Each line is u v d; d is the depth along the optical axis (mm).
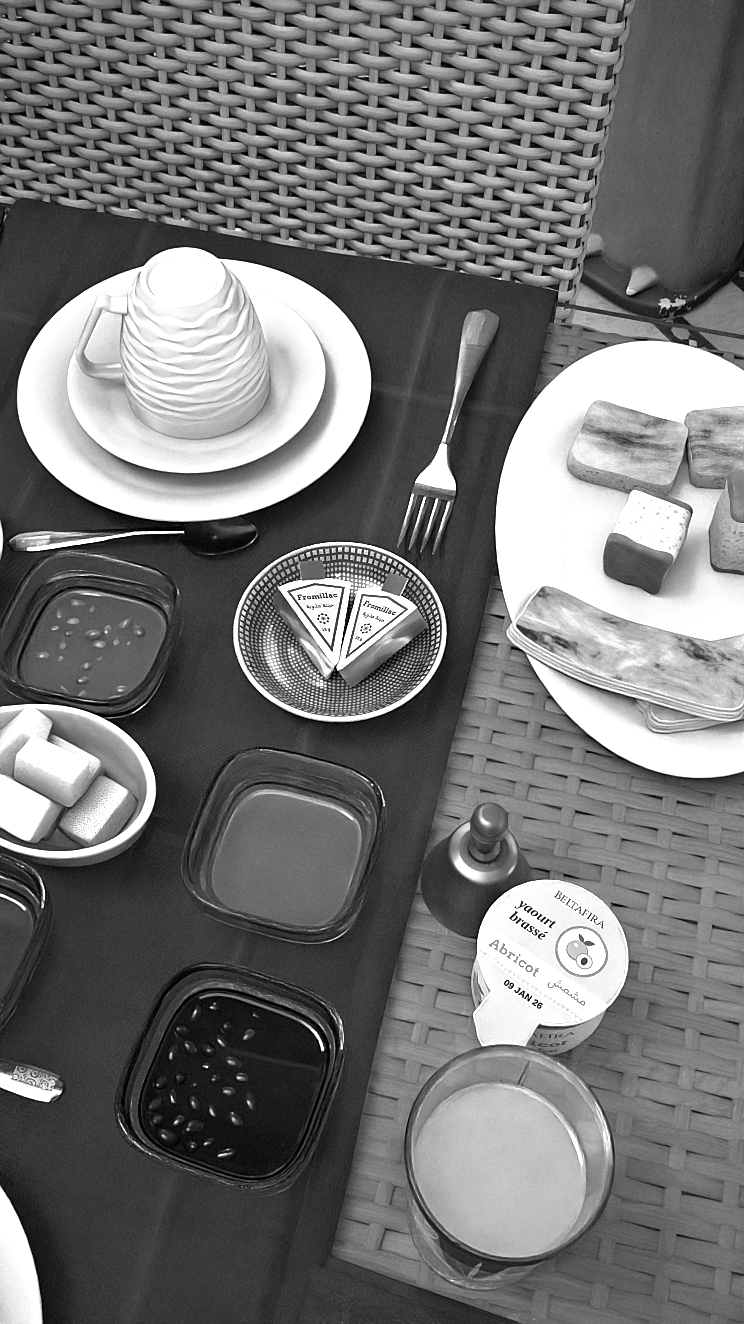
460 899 585
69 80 886
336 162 885
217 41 838
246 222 943
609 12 763
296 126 873
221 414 720
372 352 790
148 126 900
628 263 1853
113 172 935
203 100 911
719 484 725
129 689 644
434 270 826
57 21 855
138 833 586
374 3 792
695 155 1674
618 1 757
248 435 731
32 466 740
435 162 904
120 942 596
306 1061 546
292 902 589
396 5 793
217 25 828
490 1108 469
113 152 922
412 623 654
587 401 753
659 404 758
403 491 735
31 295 811
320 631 654
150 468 708
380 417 763
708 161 1686
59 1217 535
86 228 833
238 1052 548
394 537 718
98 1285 522
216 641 681
